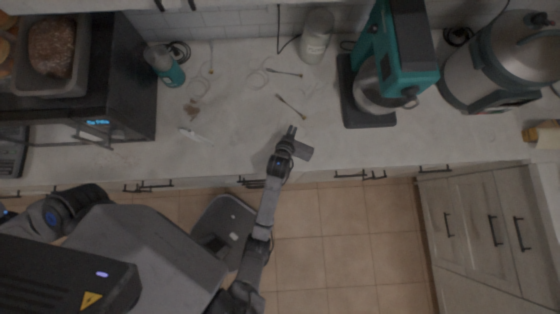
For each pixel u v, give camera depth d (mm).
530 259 984
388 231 1754
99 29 701
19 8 465
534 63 708
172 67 865
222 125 948
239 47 1017
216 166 916
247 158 923
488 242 1181
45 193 1411
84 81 647
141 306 398
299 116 957
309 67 1000
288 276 1690
